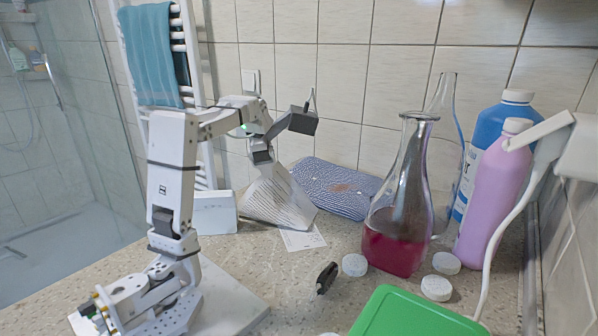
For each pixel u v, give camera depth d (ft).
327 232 1.897
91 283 1.490
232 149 3.836
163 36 3.264
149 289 1.116
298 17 2.627
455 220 2.032
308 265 1.618
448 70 2.110
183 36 3.185
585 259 0.986
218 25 3.201
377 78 2.421
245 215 1.986
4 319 1.296
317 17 2.528
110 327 1.143
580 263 1.016
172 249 1.149
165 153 1.088
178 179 1.080
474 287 1.479
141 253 1.701
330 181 2.497
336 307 1.364
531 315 1.215
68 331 1.244
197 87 3.373
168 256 1.148
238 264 1.622
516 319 1.310
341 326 1.273
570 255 1.131
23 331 1.243
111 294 1.057
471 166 1.823
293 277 1.535
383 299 1.059
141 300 1.088
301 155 3.195
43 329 1.252
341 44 2.498
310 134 1.591
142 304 1.096
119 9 3.596
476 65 2.004
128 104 4.996
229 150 3.880
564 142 1.059
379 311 1.015
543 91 1.854
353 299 1.406
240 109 1.348
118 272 1.561
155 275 1.134
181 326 1.149
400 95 2.365
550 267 1.323
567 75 1.764
